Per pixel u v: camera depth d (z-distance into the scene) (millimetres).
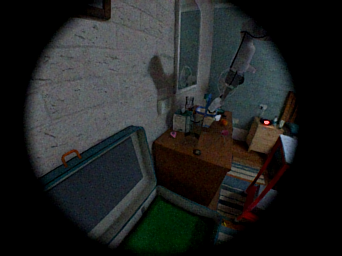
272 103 1491
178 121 744
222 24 1457
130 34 355
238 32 1388
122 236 369
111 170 379
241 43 338
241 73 416
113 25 290
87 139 322
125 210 438
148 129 610
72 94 254
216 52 1697
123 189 428
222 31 1507
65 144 262
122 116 428
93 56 274
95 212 315
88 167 306
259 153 1636
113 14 275
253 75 1522
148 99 548
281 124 1263
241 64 382
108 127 385
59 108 233
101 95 331
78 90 266
